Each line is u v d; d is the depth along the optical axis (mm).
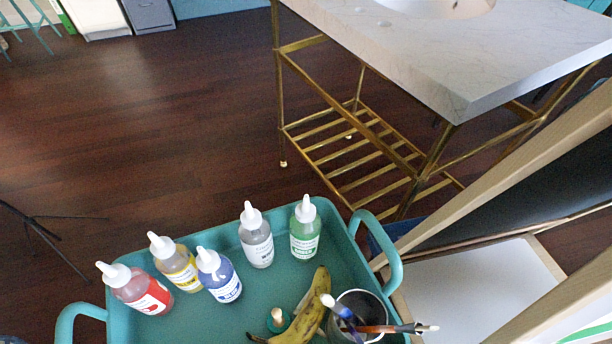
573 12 653
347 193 1506
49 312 1214
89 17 2338
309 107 1903
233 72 2158
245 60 2244
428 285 749
